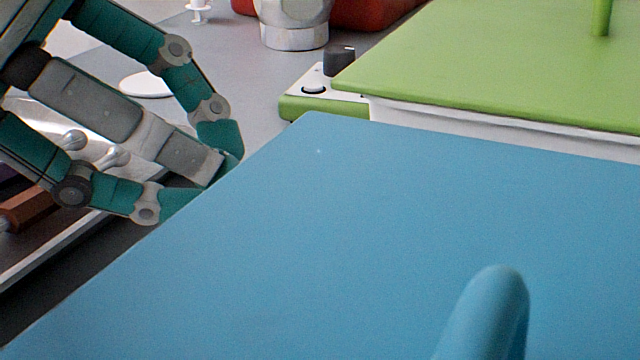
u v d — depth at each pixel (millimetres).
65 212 404
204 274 166
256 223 187
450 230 189
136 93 561
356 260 174
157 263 169
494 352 101
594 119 263
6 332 317
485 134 285
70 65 282
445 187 210
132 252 173
